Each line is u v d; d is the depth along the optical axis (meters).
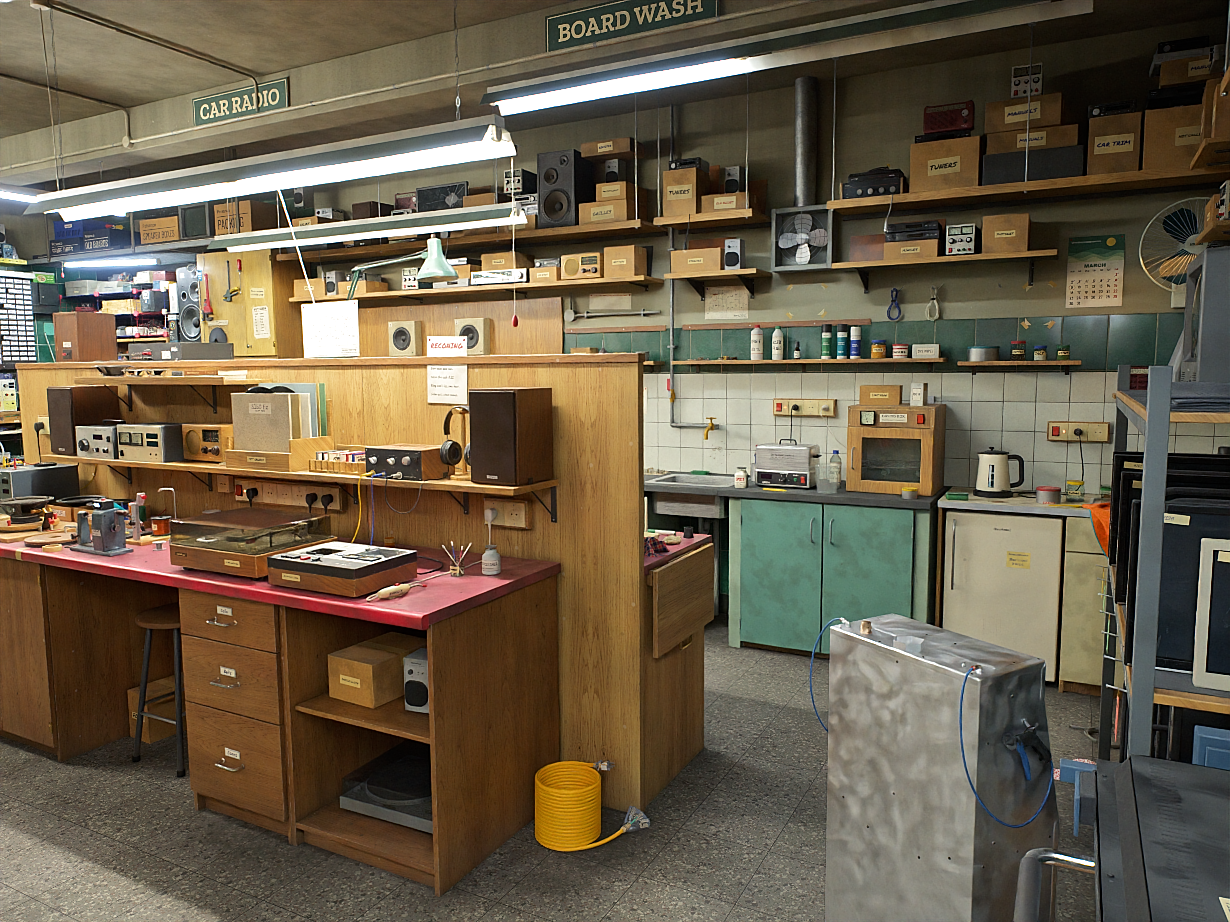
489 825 2.675
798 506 4.396
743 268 4.831
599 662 2.933
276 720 2.704
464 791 2.556
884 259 4.406
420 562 2.985
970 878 1.909
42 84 4.671
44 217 7.187
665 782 3.111
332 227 5.375
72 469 4.124
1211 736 1.431
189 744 2.924
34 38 4.026
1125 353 4.177
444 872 2.488
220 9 3.719
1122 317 4.169
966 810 1.907
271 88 4.518
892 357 4.688
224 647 2.789
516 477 2.749
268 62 4.364
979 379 4.490
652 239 5.287
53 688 3.321
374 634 3.013
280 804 2.733
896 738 2.070
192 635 2.875
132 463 3.603
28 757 3.393
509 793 2.765
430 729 2.428
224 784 2.856
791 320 4.930
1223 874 1.022
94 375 4.117
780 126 4.855
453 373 3.104
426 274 3.057
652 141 5.226
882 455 4.741
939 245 4.332
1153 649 1.587
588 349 5.404
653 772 3.015
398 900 2.461
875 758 2.132
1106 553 3.790
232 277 6.523
